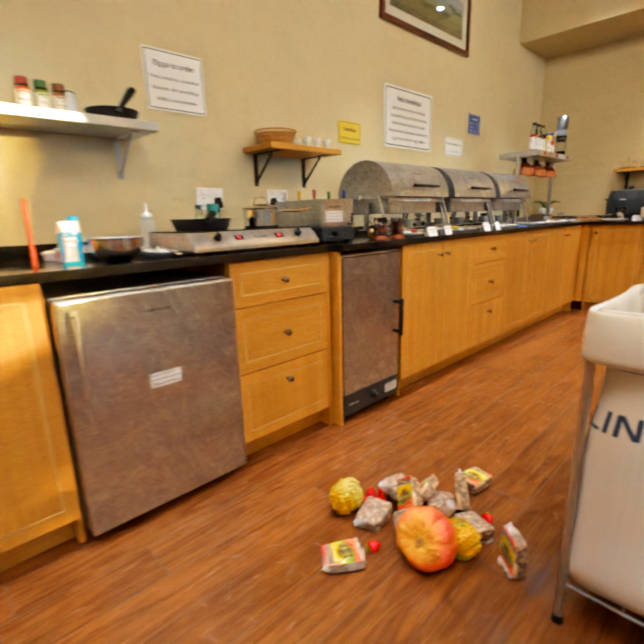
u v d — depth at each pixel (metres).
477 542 1.279
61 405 1.311
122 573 1.309
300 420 2.140
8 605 1.211
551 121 4.895
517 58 4.369
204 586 1.254
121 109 1.677
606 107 4.512
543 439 1.999
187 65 2.079
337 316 2.051
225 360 1.643
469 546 1.270
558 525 1.453
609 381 0.932
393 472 1.779
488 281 3.076
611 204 4.286
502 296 3.281
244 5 2.239
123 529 1.496
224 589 1.241
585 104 4.637
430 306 2.589
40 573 1.318
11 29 1.611
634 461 0.914
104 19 1.814
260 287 1.758
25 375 1.232
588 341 0.928
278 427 1.948
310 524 1.493
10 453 1.237
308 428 2.171
